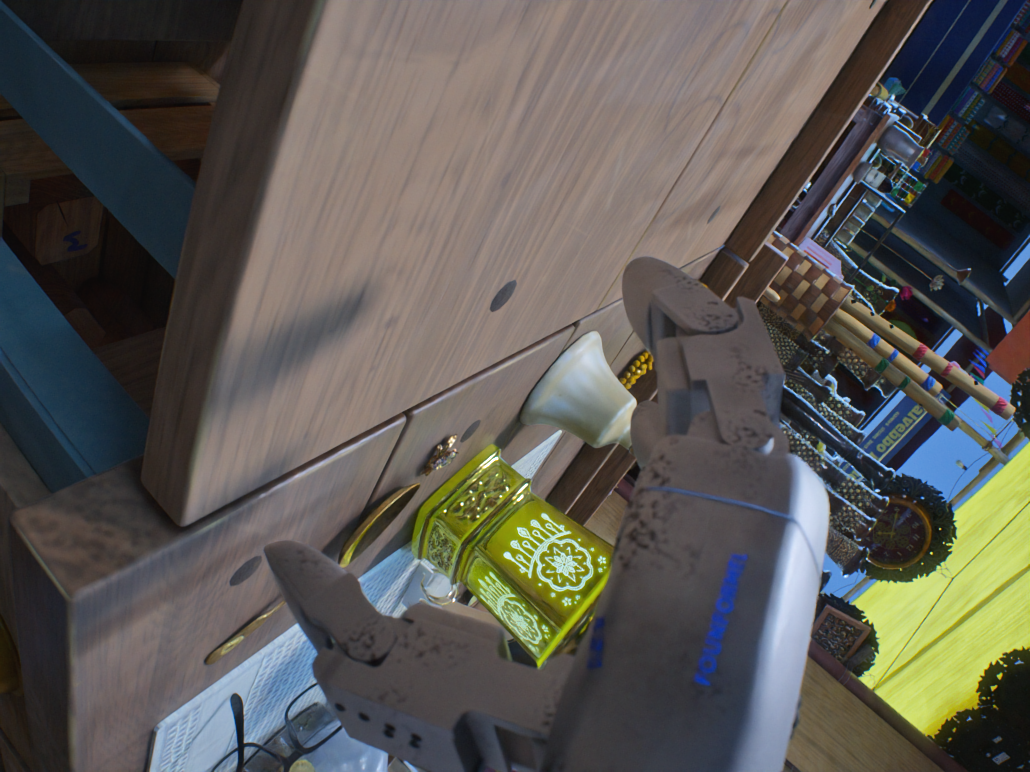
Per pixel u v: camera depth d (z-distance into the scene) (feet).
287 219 0.560
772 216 2.208
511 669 0.466
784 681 0.373
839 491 9.463
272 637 1.272
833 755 7.479
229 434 0.704
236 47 0.490
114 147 0.859
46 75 0.906
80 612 0.684
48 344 1.011
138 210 0.868
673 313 0.623
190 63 2.655
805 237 7.663
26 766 1.680
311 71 0.473
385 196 0.647
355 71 0.506
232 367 0.634
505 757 0.476
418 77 0.567
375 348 0.839
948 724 8.140
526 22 0.630
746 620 0.376
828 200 7.273
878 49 1.892
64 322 1.056
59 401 0.949
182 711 1.118
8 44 0.946
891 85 19.487
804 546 0.415
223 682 1.187
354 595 0.533
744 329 0.585
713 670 0.365
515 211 0.890
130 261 3.079
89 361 1.025
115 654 0.808
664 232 1.566
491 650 0.480
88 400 0.974
